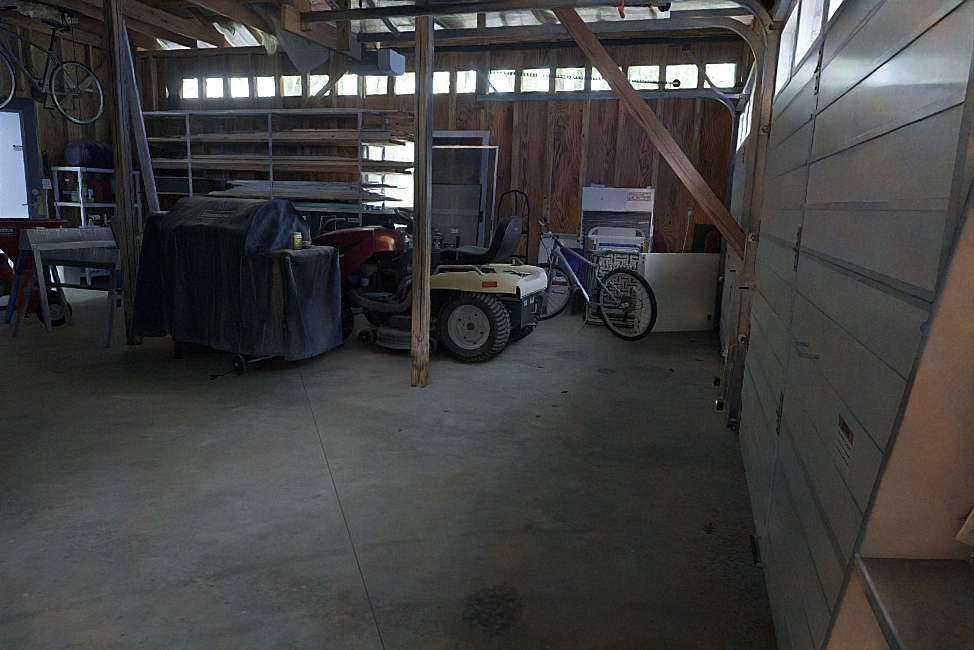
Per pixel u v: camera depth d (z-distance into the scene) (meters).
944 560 0.499
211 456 2.987
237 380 4.216
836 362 1.399
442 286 4.775
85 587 1.975
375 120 7.759
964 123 0.677
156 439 3.170
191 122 8.217
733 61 6.878
